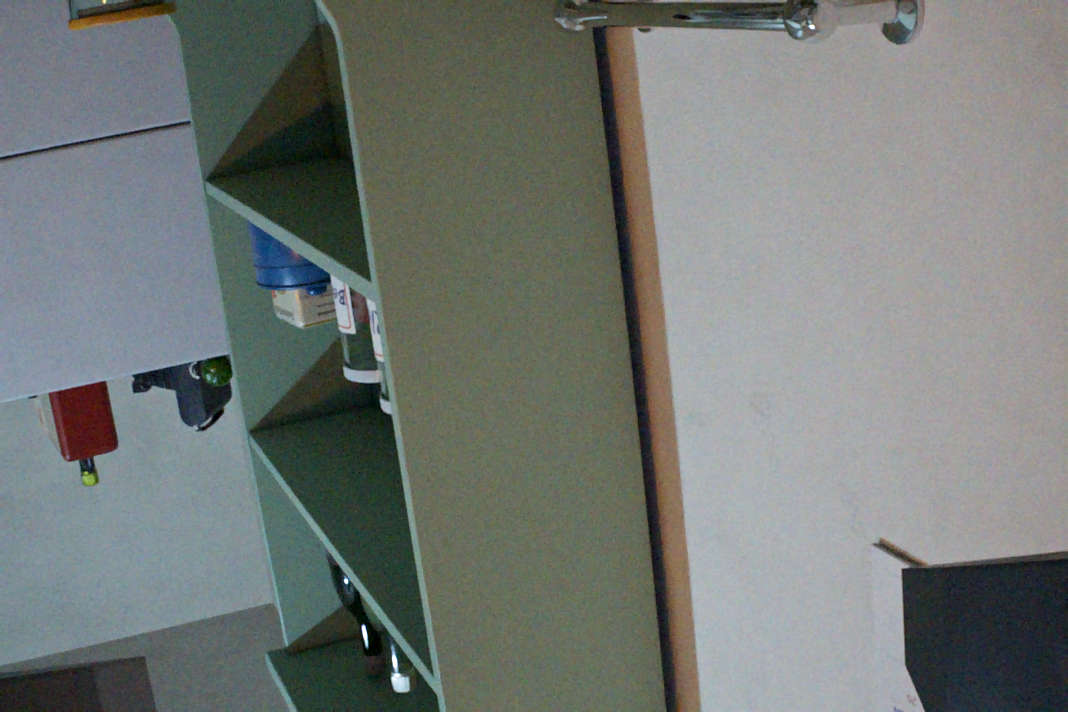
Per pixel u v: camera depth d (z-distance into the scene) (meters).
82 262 2.005
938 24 0.771
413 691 1.957
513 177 1.165
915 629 0.132
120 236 2.016
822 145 0.913
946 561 0.872
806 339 0.984
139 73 1.979
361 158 1.120
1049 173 0.711
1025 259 0.745
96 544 3.670
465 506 1.207
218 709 3.306
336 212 1.532
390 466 1.818
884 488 0.926
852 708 1.019
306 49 1.947
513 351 1.194
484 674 1.244
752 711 1.181
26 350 2.002
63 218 1.984
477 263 1.169
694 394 1.169
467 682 1.241
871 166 0.866
